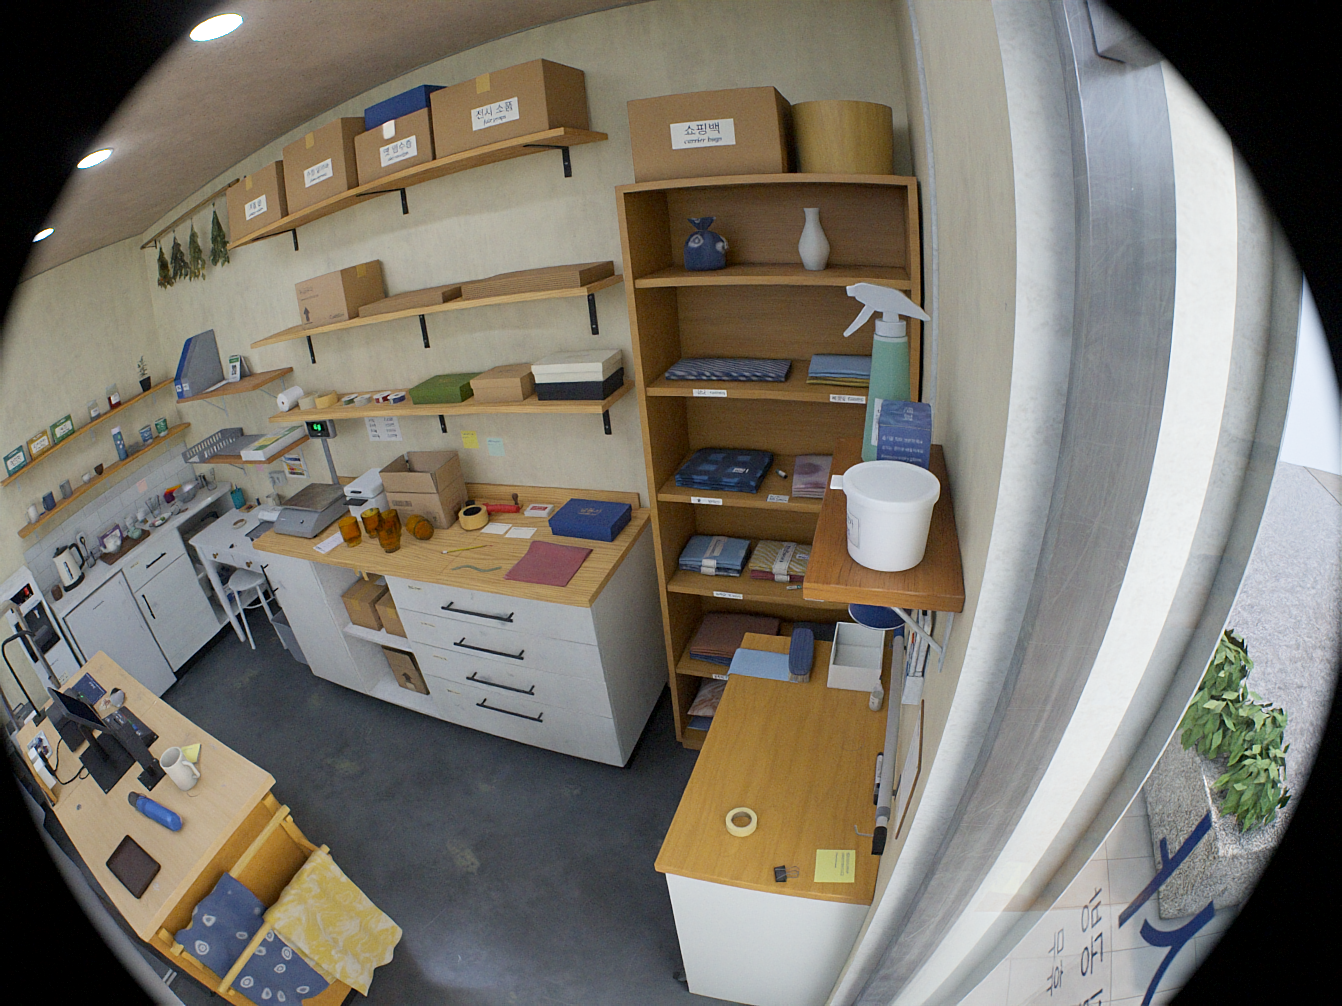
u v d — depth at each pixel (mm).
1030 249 372
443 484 2256
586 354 1950
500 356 2187
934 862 718
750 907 1069
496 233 1943
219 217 2261
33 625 1957
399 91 1730
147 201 1899
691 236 1566
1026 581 505
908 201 1210
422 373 2336
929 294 1189
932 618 908
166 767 1127
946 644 703
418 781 2309
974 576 569
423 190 1928
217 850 1024
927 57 705
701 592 1972
